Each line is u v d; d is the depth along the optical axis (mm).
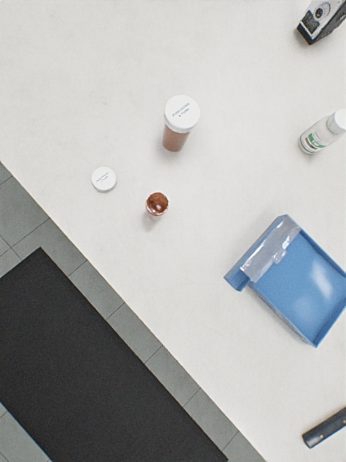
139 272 406
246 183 458
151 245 415
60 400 1148
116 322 1244
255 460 1246
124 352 1219
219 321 414
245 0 520
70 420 1141
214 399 394
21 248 1229
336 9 443
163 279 410
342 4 438
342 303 426
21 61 429
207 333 408
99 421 1159
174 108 358
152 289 405
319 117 504
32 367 1151
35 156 409
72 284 1237
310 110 503
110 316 1244
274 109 491
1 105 412
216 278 424
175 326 402
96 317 1226
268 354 418
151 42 472
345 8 455
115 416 1172
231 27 504
